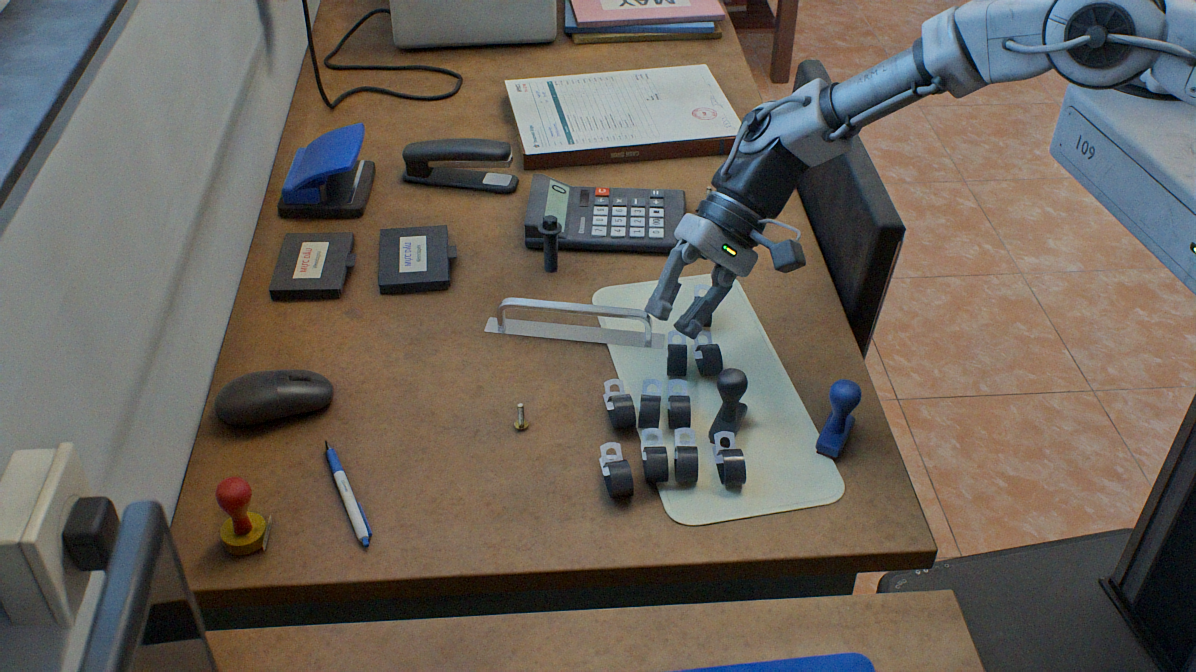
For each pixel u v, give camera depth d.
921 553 1.000
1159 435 2.194
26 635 0.731
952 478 2.100
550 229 1.274
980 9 0.934
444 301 1.270
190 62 1.151
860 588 1.902
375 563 0.982
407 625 0.932
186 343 1.099
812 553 0.995
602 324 1.238
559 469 1.071
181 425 1.073
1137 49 0.868
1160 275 2.602
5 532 0.667
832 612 0.947
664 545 1.001
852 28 3.624
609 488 1.050
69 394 0.815
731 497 1.043
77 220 0.842
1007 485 2.088
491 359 1.193
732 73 1.712
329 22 1.839
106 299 0.894
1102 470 2.120
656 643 0.921
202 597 0.964
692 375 1.174
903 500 1.045
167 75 1.073
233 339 1.214
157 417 1.005
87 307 0.855
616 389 1.159
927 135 3.094
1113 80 0.888
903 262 2.632
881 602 0.955
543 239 1.339
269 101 1.509
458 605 1.028
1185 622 1.446
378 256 1.335
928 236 2.715
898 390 2.288
